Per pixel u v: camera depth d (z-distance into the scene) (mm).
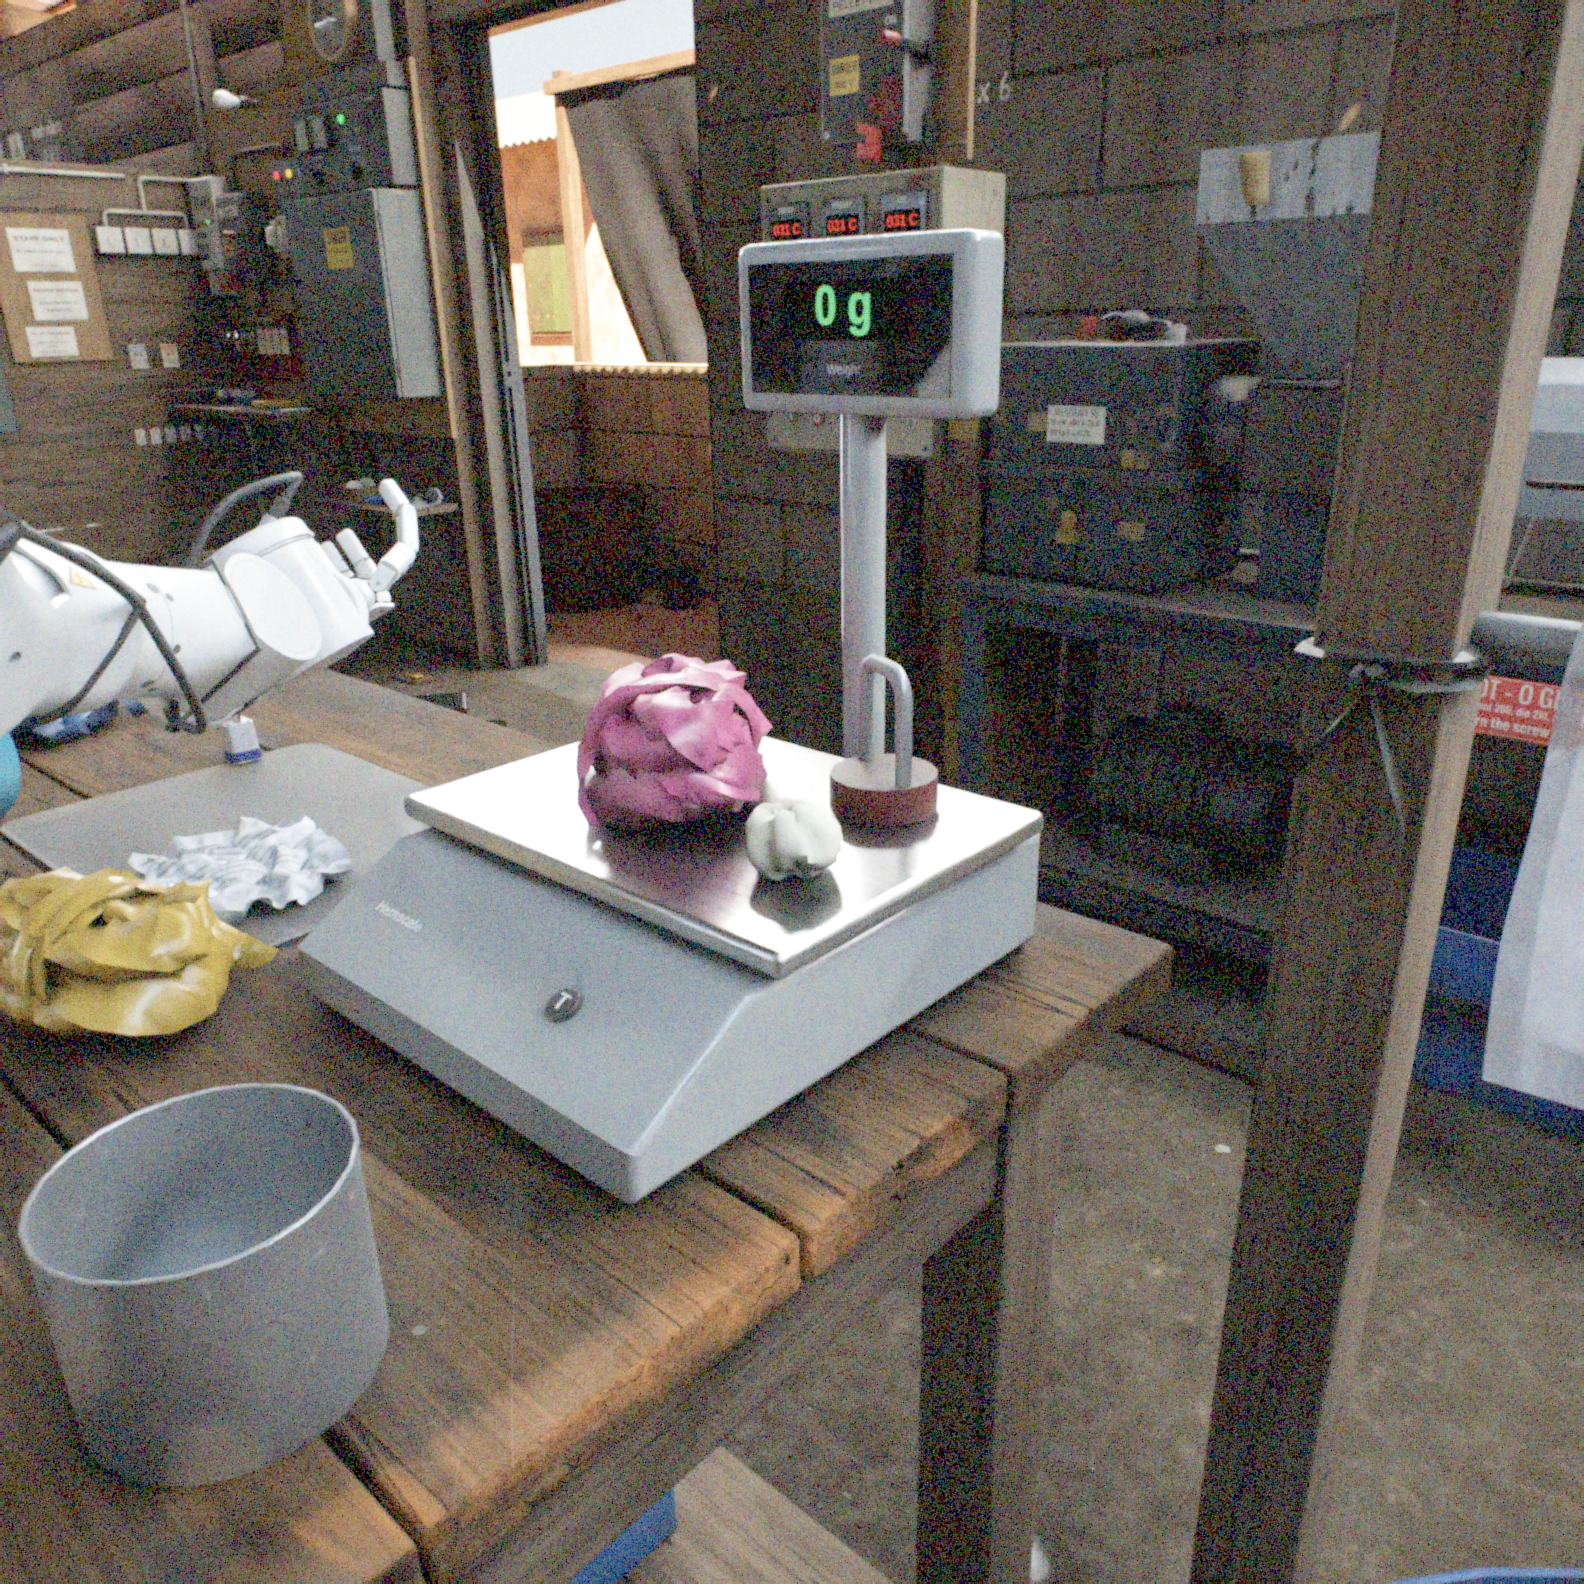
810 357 754
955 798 740
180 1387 412
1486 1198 1738
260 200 4537
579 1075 572
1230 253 1872
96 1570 400
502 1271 524
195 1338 408
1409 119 559
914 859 658
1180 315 2524
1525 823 2348
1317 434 1918
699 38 3143
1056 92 2563
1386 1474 1330
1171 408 1981
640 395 5528
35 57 5743
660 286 6094
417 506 4199
